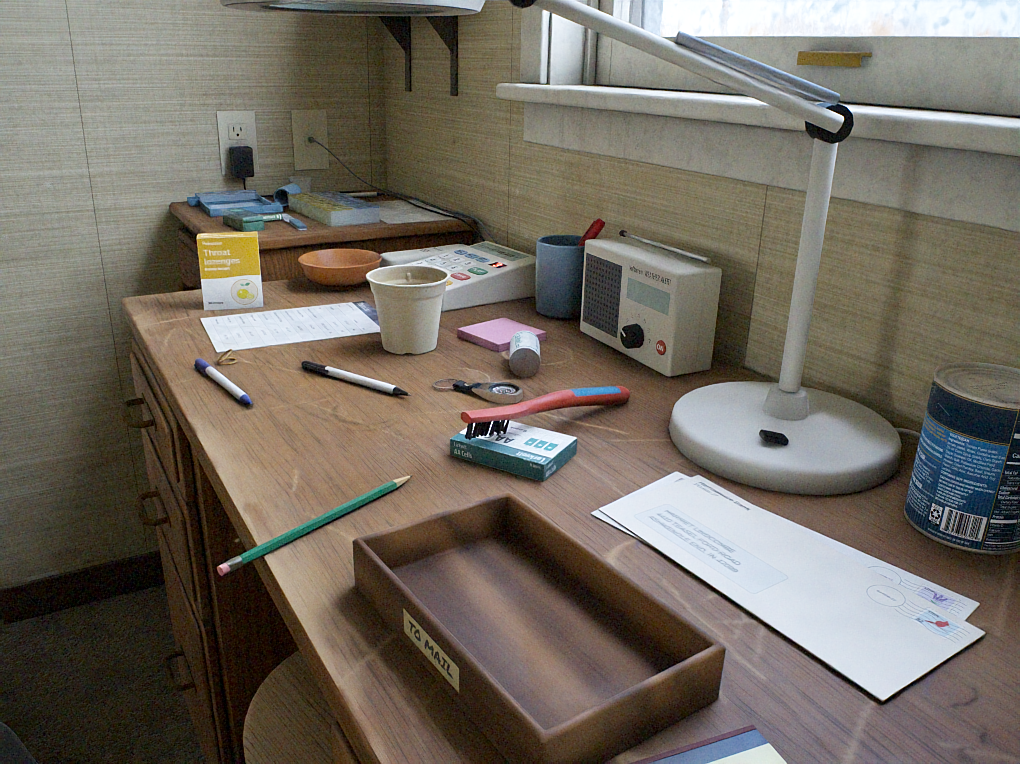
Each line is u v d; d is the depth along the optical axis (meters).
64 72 1.380
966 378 0.595
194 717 1.228
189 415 0.773
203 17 1.459
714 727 0.423
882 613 0.509
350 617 0.501
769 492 0.659
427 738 0.412
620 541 0.587
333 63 1.600
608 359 0.944
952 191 0.684
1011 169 0.639
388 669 0.459
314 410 0.791
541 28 1.147
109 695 1.454
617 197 1.088
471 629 0.484
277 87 1.563
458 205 1.477
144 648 1.574
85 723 1.390
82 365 1.549
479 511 0.565
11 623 1.628
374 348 0.962
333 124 1.640
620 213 1.088
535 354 0.876
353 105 1.647
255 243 1.076
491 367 0.911
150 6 1.412
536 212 1.262
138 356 1.081
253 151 1.575
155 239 1.542
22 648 1.560
